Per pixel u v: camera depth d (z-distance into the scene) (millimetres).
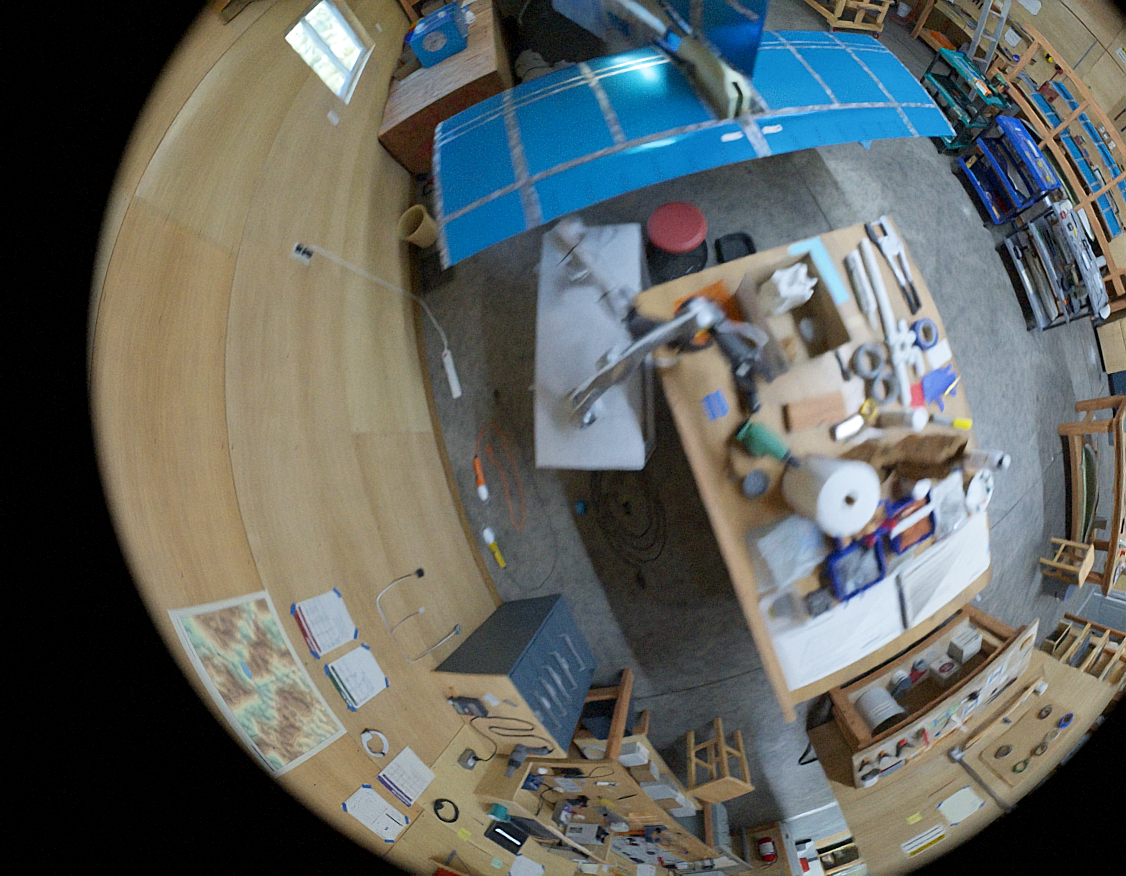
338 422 1170
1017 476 1767
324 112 1160
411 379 1881
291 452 834
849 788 728
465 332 2144
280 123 793
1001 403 1887
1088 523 1342
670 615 1785
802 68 1145
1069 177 1192
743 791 921
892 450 873
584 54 2611
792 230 2172
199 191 359
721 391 1113
